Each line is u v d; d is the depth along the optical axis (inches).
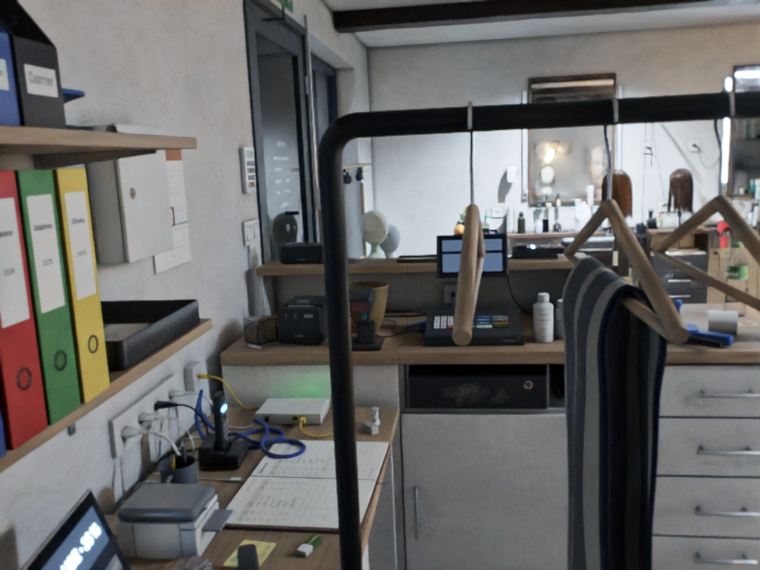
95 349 39.10
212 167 89.95
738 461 80.24
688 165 230.56
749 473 80.33
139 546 52.74
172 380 75.34
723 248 233.34
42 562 41.72
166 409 73.73
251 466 68.30
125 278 66.55
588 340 25.62
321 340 87.75
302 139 141.20
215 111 91.48
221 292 92.28
